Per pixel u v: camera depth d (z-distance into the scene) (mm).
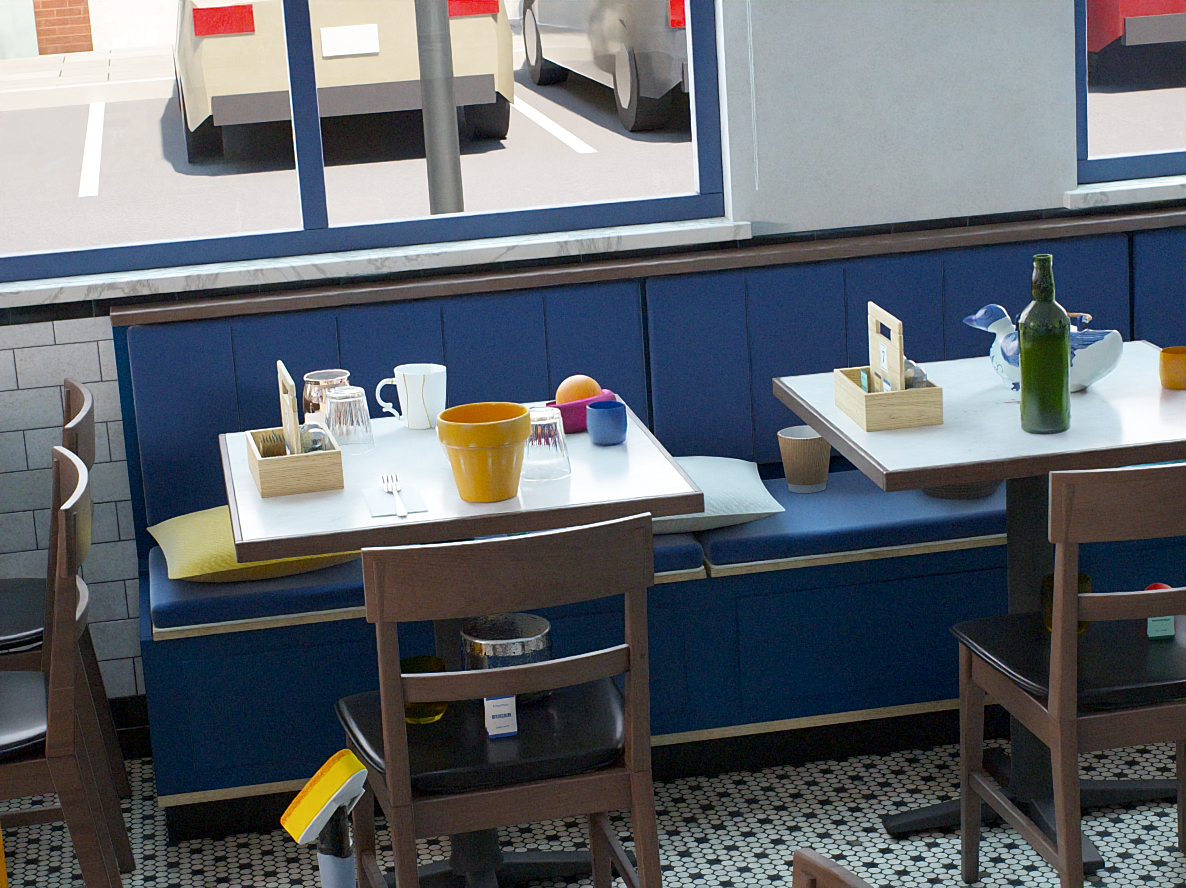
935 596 4620
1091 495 3550
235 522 3795
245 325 4734
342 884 2134
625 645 3530
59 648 3761
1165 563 4685
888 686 4645
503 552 3400
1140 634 3924
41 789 3808
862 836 4369
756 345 4916
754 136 4847
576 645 4520
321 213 4832
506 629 3784
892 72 4899
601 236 4840
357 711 3816
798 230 4940
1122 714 3707
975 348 4996
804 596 4575
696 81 4899
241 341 4740
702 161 4938
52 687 3772
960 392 4306
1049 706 3704
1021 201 5006
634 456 4025
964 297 4969
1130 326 5076
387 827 4541
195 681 4413
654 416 4922
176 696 4419
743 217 4914
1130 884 4113
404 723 3481
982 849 4284
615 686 3863
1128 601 3610
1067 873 3704
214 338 4730
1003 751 4709
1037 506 4231
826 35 4859
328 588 4406
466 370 4827
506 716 3663
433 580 3400
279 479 3919
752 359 4921
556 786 3582
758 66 4850
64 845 4554
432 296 4759
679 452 4936
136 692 4925
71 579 3741
